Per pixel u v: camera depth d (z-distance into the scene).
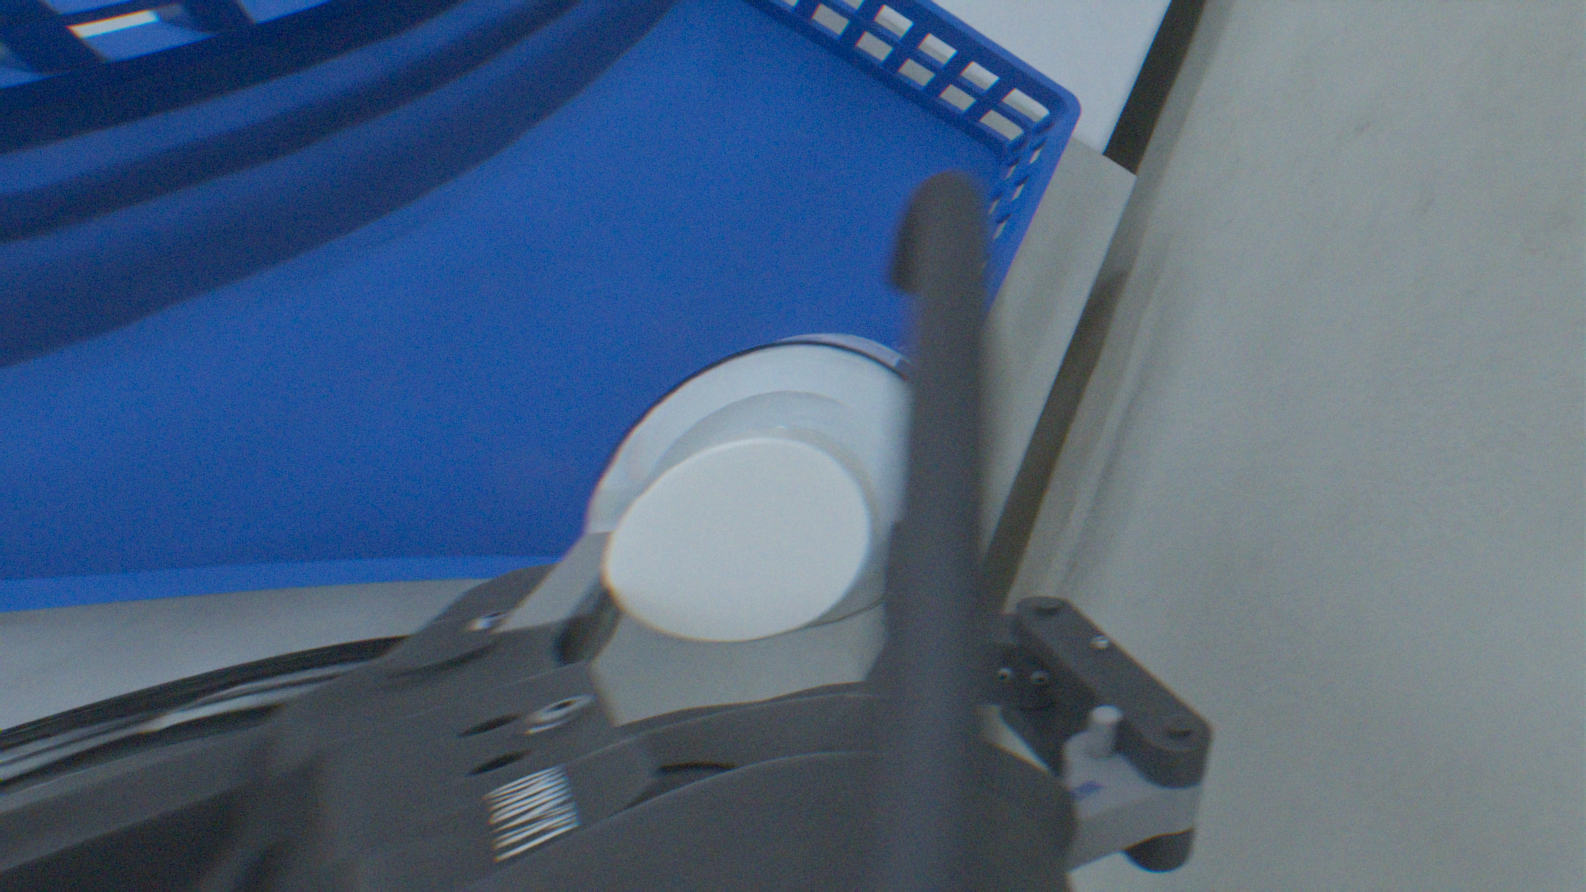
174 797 0.140
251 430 0.429
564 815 0.112
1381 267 0.537
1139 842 0.149
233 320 0.434
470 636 0.161
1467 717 0.346
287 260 0.442
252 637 0.424
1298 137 0.707
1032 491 0.734
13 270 0.425
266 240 0.442
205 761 0.145
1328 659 0.412
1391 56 0.662
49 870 0.137
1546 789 0.310
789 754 0.132
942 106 0.624
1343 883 0.347
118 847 0.138
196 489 0.423
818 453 0.181
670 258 0.502
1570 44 0.513
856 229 0.578
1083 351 0.803
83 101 0.440
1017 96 0.744
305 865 0.119
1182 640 0.496
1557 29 0.529
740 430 0.206
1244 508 0.515
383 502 0.435
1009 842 0.101
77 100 0.440
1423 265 0.508
